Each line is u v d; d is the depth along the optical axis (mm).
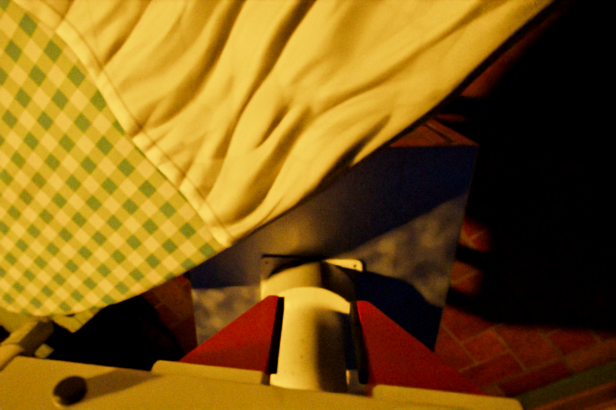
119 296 404
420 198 441
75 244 387
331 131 279
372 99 264
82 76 312
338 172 297
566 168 1051
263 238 508
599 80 955
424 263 473
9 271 424
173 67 290
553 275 1181
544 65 965
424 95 258
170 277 380
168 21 278
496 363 1355
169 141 316
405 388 83
